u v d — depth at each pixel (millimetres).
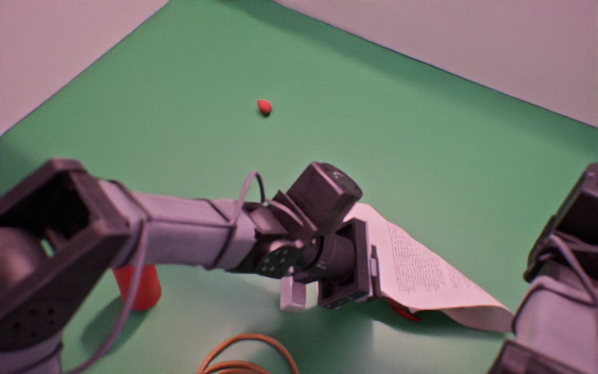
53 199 491
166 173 1033
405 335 880
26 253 471
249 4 1310
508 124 1137
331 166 723
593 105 1113
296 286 804
